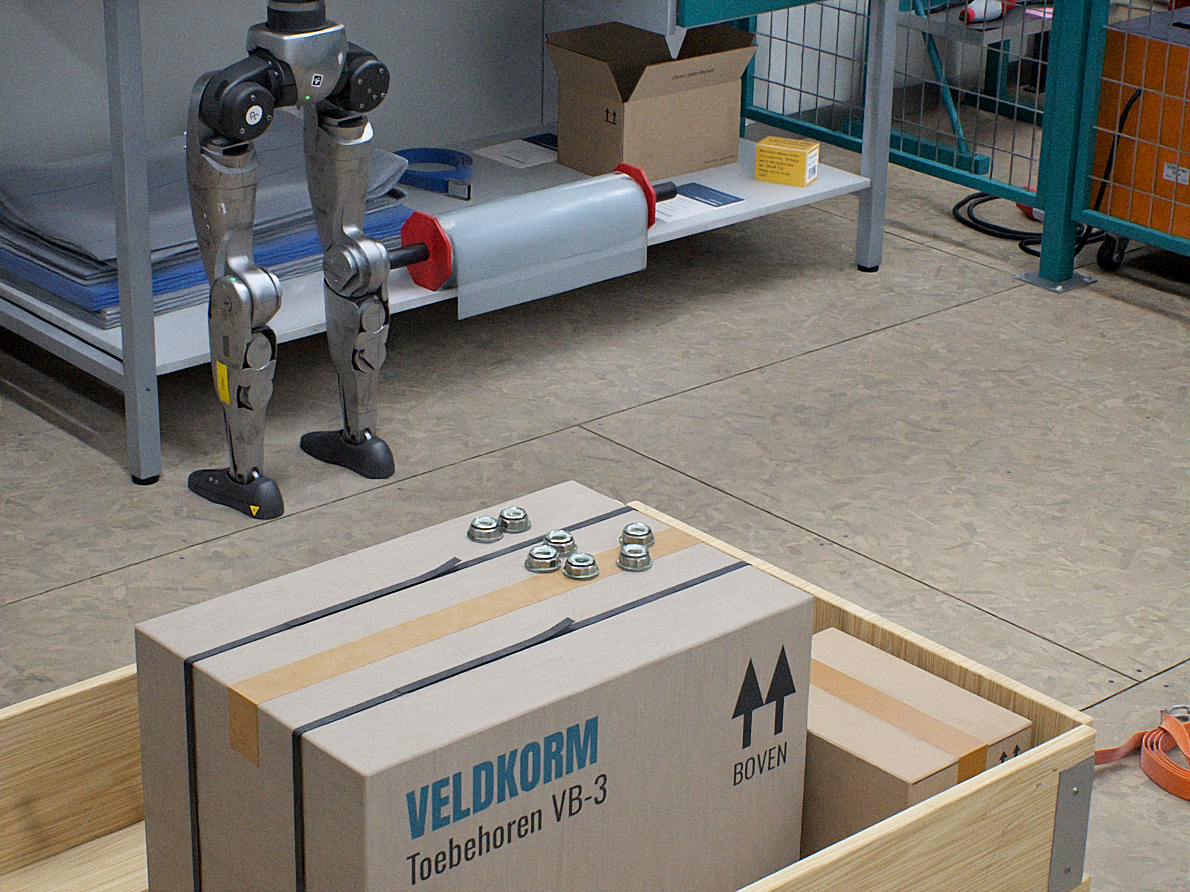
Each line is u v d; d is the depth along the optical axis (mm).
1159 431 4585
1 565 3992
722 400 4676
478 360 4833
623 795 2697
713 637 2716
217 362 4111
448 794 2522
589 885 2705
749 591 2814
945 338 4992
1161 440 4548
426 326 4993
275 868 2611
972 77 6567
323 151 4148
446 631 2711
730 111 5289
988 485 4352
